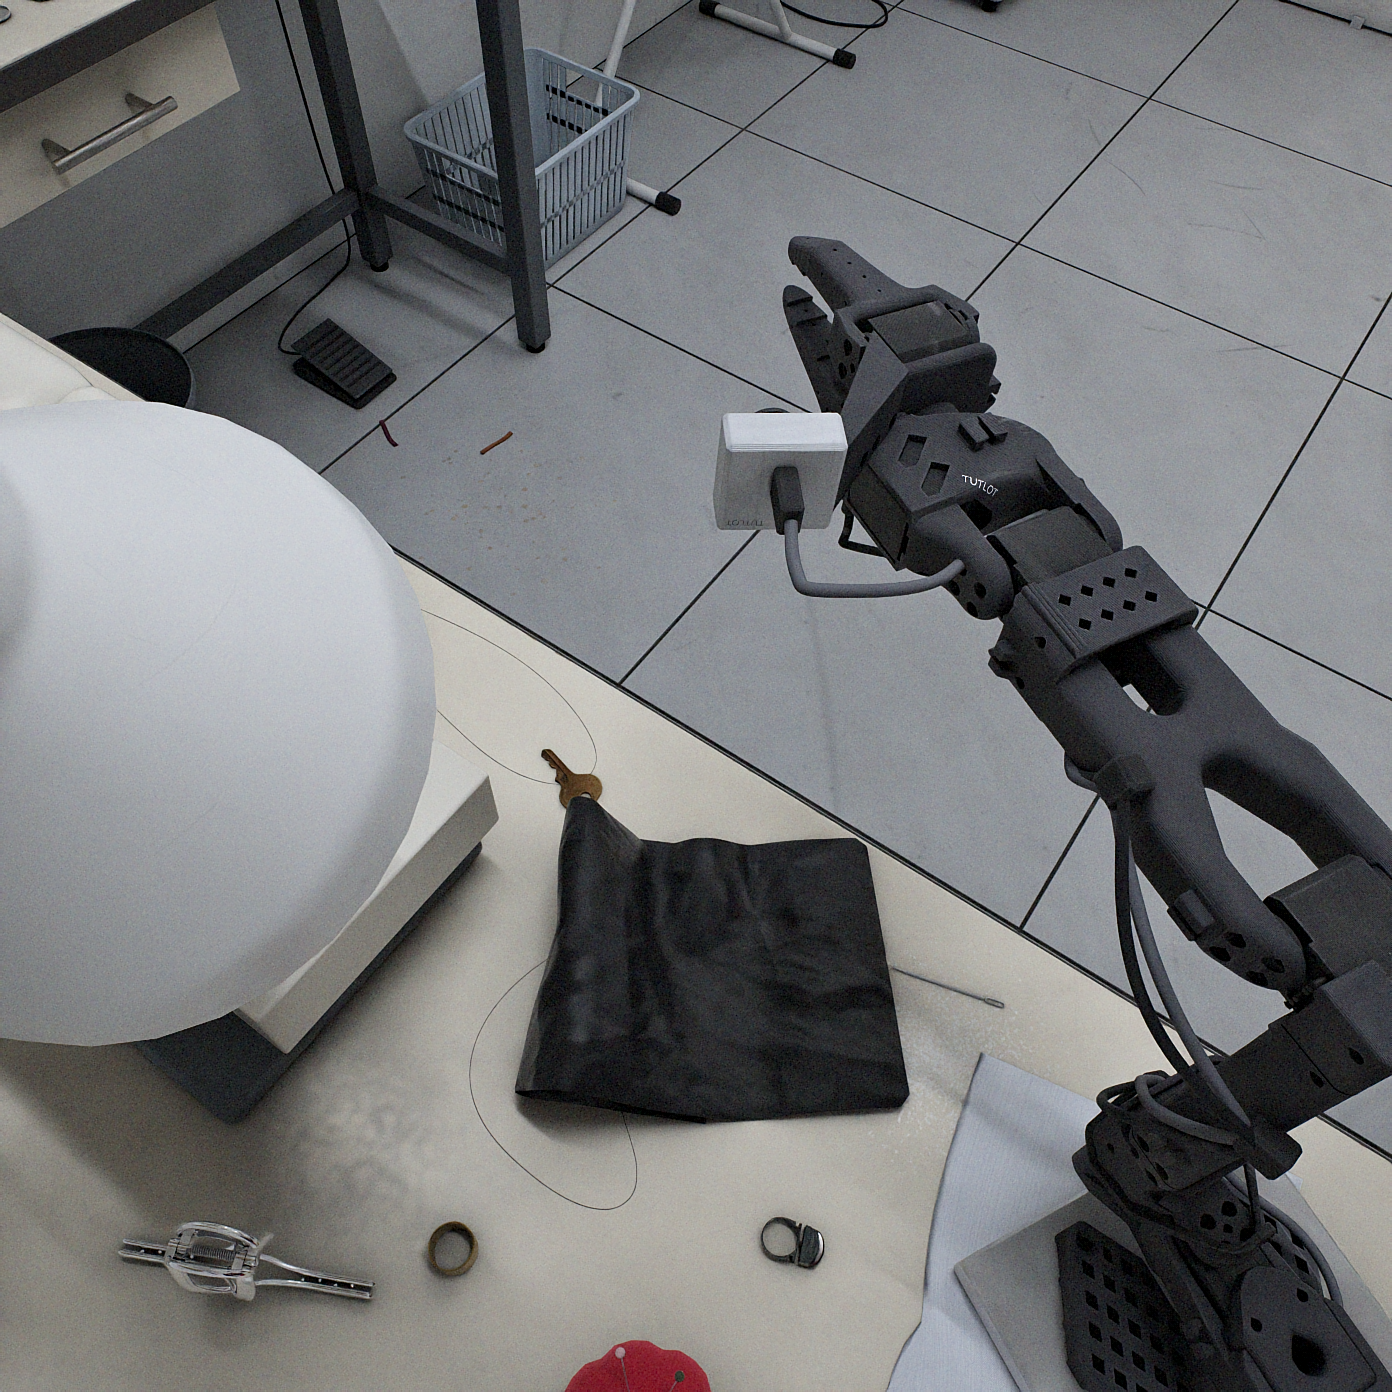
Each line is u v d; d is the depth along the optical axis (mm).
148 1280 486
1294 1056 309
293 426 1823
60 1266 488
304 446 1800
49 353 369
